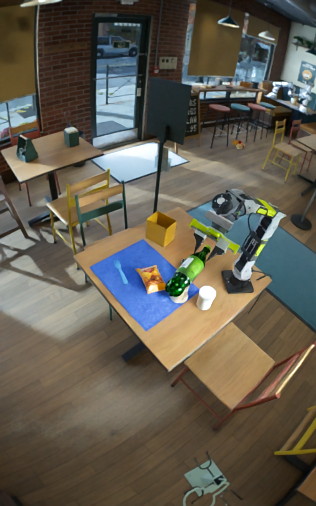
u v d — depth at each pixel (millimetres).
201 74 3989
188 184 3383
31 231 2552
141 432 1415
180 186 3331
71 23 2261
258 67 4493
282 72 5395
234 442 1383
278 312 2131
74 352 1756
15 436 1256
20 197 2936
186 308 1229
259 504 1028
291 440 1028
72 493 1055
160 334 1125
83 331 1880
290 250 2683
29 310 1941
